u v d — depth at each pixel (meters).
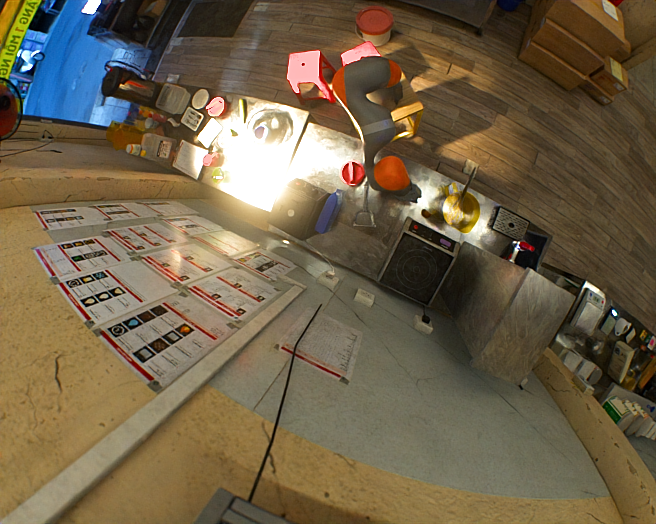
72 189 0.792
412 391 0.670
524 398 0.805
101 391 0.304
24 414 0.167
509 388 0.853
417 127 1.817
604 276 1.746
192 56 2.321
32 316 0.314
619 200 1.571
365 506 0.312
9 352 0.217
